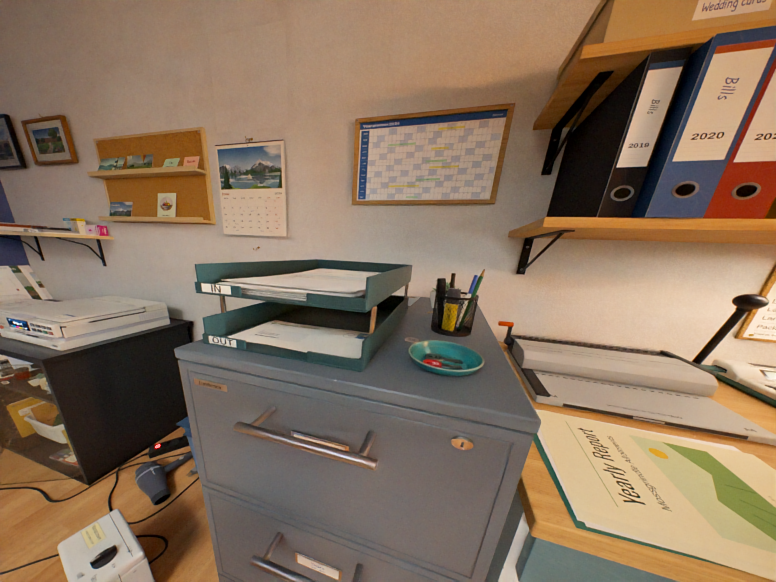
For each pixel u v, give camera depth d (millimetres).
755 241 544
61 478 959
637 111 398
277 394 321
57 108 1105
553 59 617
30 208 1348
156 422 1133
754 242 566
